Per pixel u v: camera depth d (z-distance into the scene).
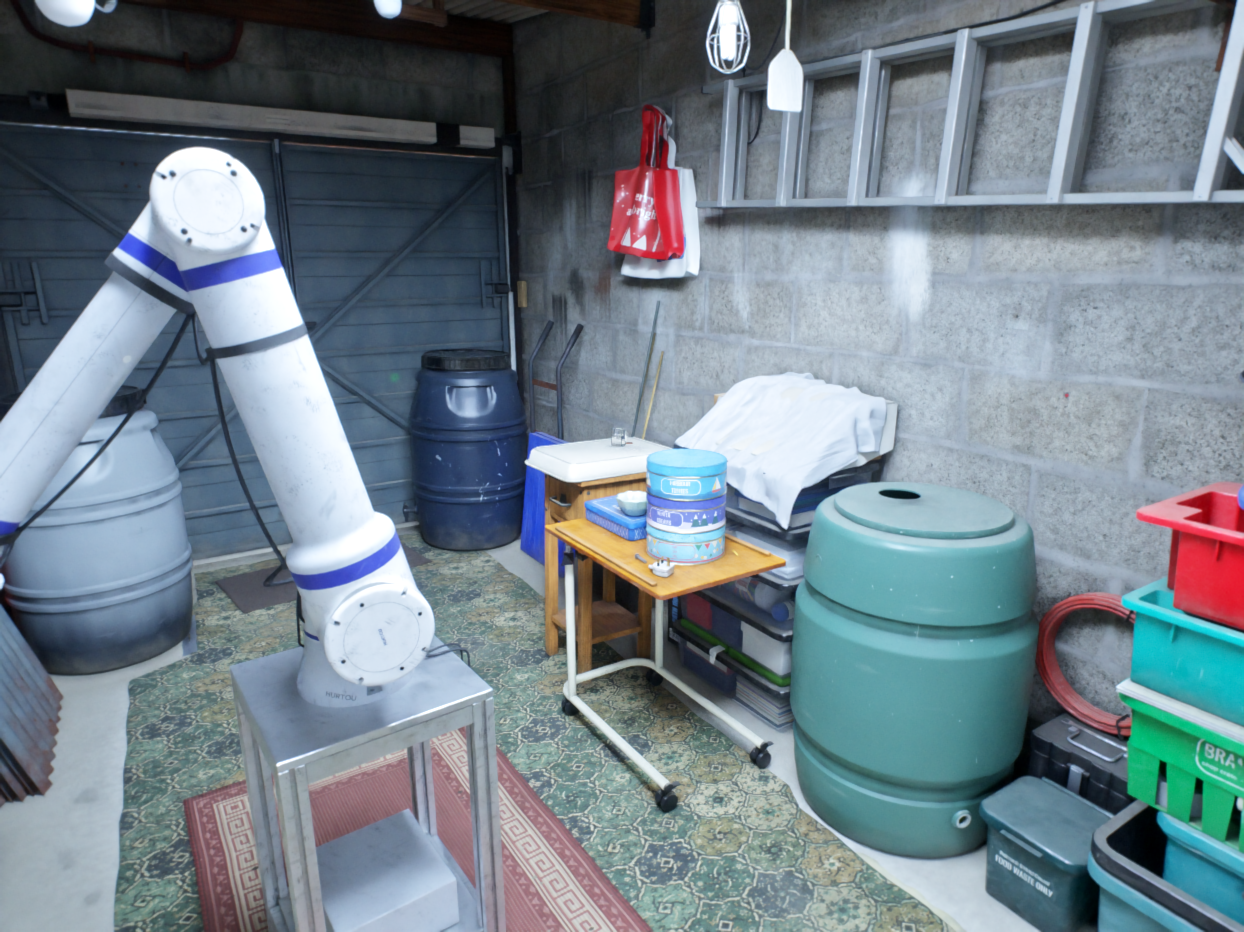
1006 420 2.006
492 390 3.732
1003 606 1.693
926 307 2.159
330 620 1.083
